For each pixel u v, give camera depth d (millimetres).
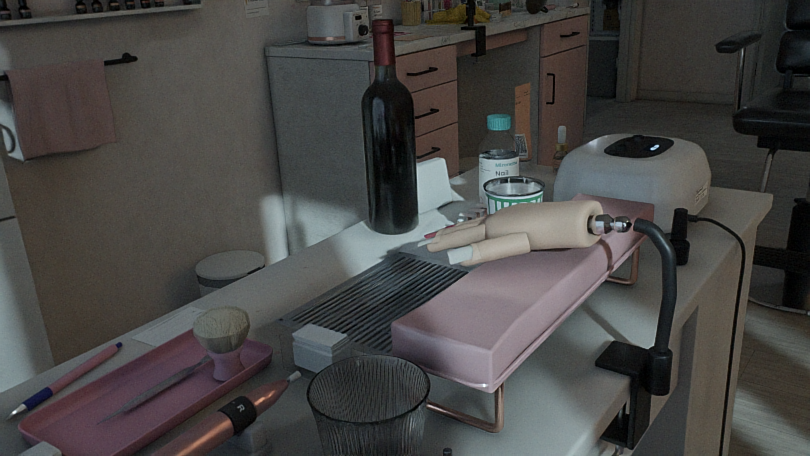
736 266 1067
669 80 5687
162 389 676
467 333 563
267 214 2615
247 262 2249
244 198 2513
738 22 5274
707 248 939
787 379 2020
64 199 1988
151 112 2158
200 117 2304
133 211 2167
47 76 1823
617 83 5761
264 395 590
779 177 3728
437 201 1140
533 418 614
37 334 1628
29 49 1847
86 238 2060
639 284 849
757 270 2614
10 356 1588
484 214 1065
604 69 5925
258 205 2572
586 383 660
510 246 662
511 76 3253
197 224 2368
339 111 2355
